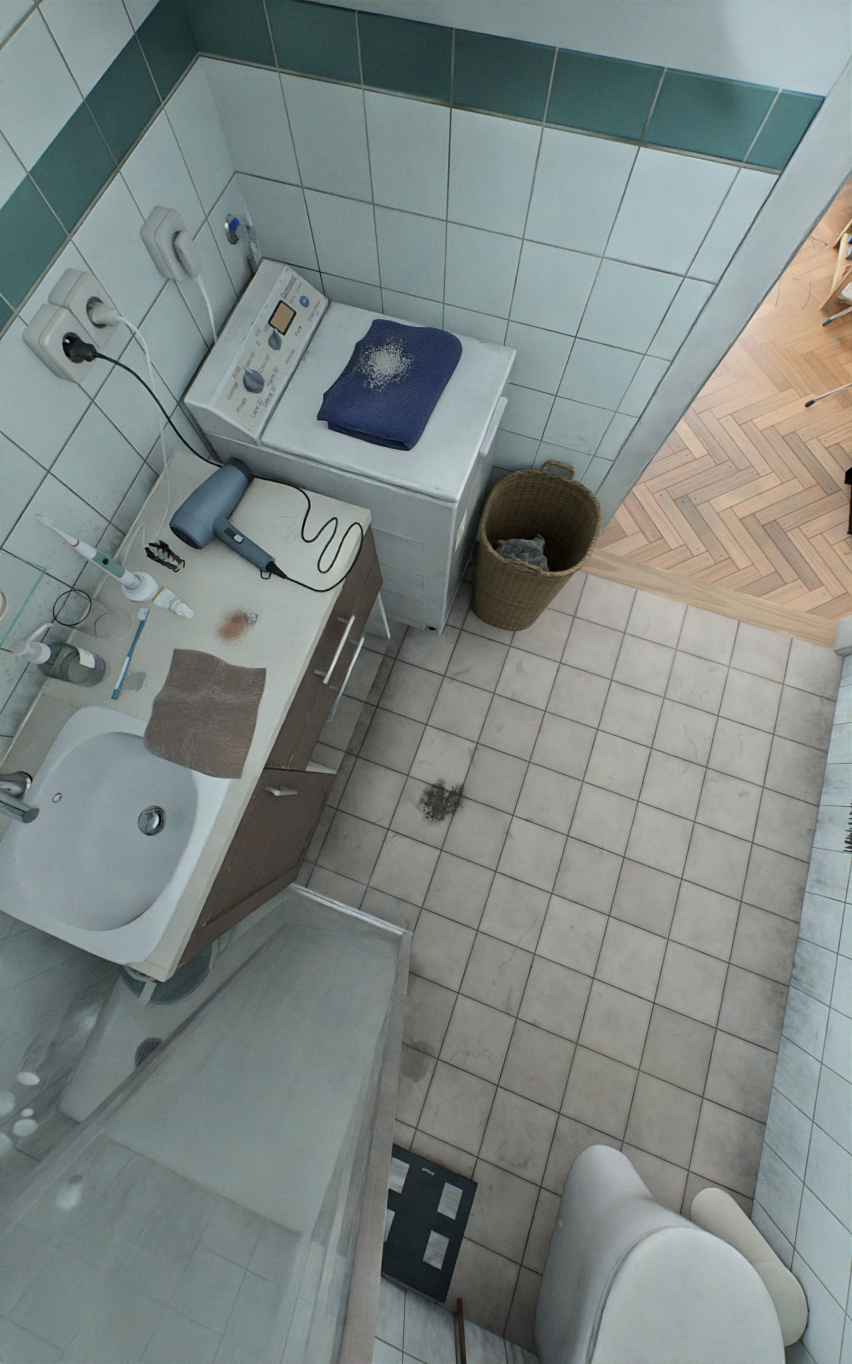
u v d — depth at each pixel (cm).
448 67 67.0
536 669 172.2
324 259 100.0
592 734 165.9
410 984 149.0
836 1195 113.8
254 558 88.8
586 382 105.2
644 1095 140.0
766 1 53.7
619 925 151.1
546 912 152.7
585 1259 110.8
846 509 184.0
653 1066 141.7
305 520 94.0
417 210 85.2
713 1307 93.0
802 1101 129.4
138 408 87.0
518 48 63.0
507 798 161.6
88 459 80.9
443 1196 133.8
